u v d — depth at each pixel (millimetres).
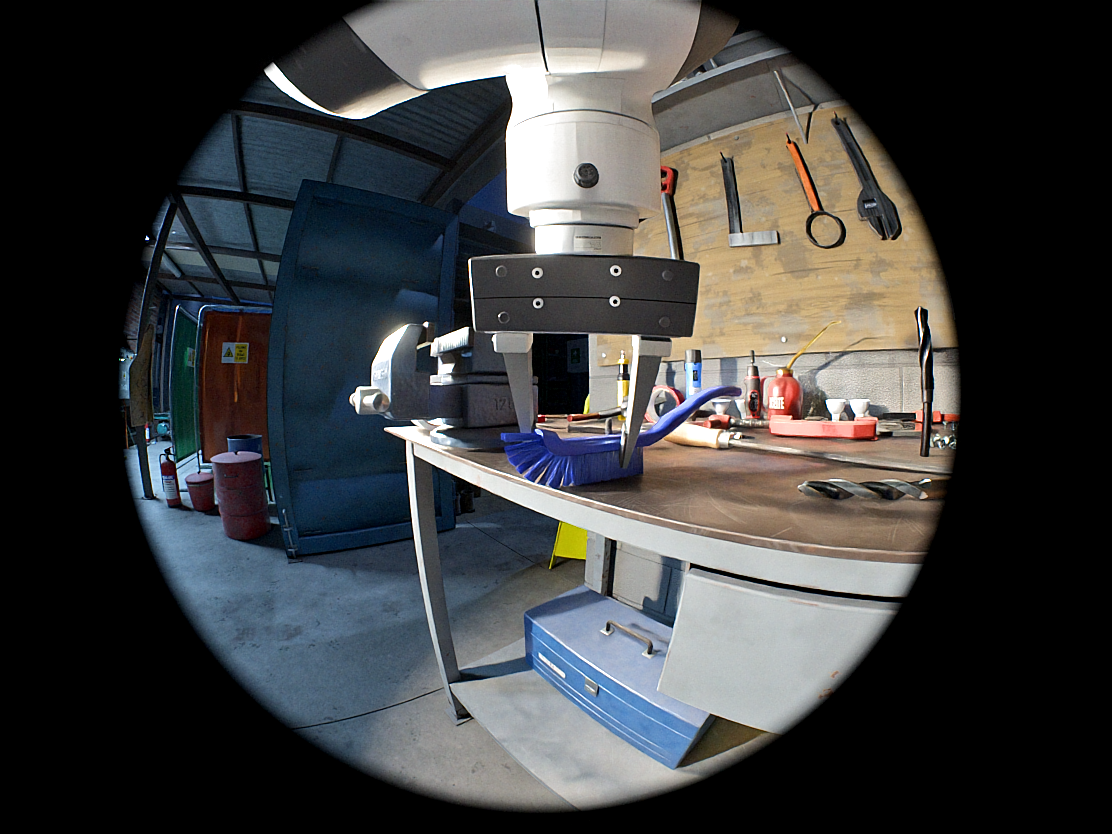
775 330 611
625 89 93
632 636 536
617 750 339
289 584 1009
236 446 1599
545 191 125
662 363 878
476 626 1013
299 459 1371
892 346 382
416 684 657
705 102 553
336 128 1352
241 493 1282
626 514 170
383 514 1665
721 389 291
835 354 508
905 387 366
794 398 504
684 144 750
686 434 357
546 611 655
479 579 1384
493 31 50
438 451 367
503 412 436
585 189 119
